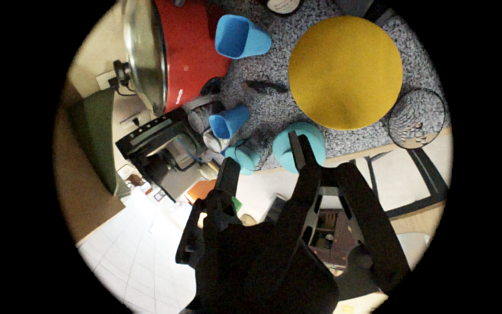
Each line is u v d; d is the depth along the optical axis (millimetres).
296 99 82
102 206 142
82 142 171
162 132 421
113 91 250
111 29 112
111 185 218
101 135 217
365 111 59
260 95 263
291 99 242
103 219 120
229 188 104
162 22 88
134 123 508
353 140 211
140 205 2412
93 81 173
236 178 118
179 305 608
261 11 152
